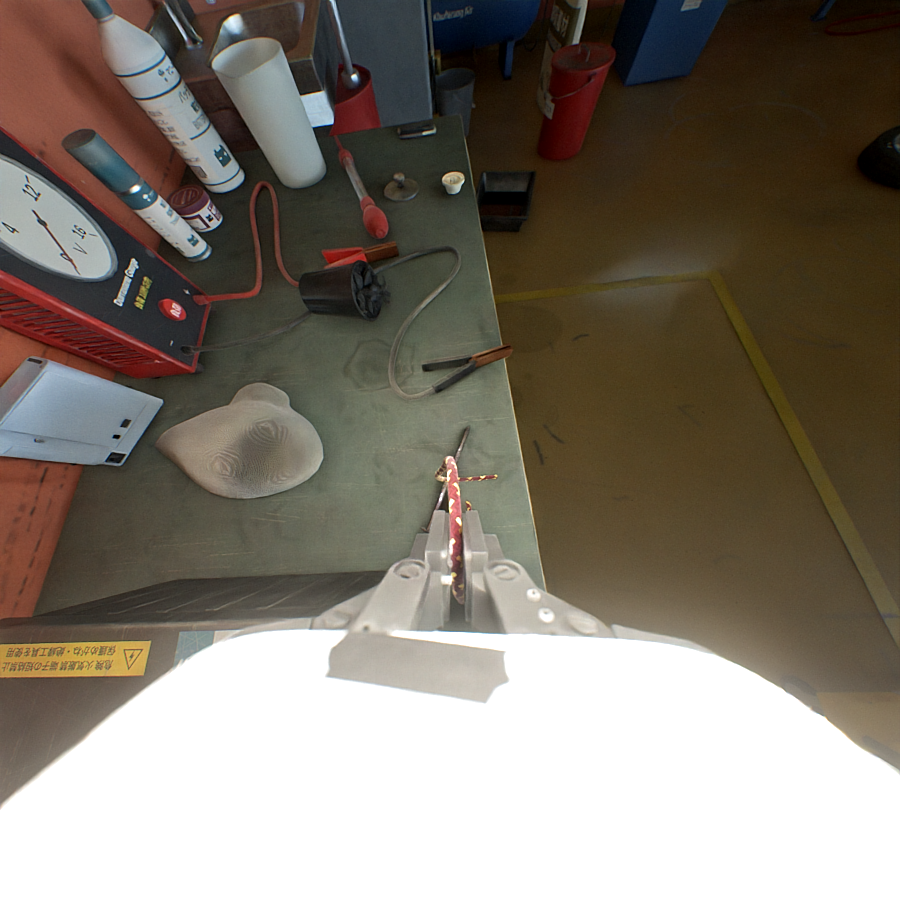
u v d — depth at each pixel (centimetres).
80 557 34.4
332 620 6.1
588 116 148.1
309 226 49.5
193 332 40.3
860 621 85.7
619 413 113.8
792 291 123.1
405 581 7.0
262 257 48.2
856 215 132.1
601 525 101.5
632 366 119.7
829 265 125.2
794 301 121.5
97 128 45.4
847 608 87.0
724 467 103.4
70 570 34.0
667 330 123.4
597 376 119.9
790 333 117.1
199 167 50.9
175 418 39.5
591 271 137.7
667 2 150.7
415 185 49.0
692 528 98.2
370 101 100.6
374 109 103.9
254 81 39.2
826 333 115.5
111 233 31.4
